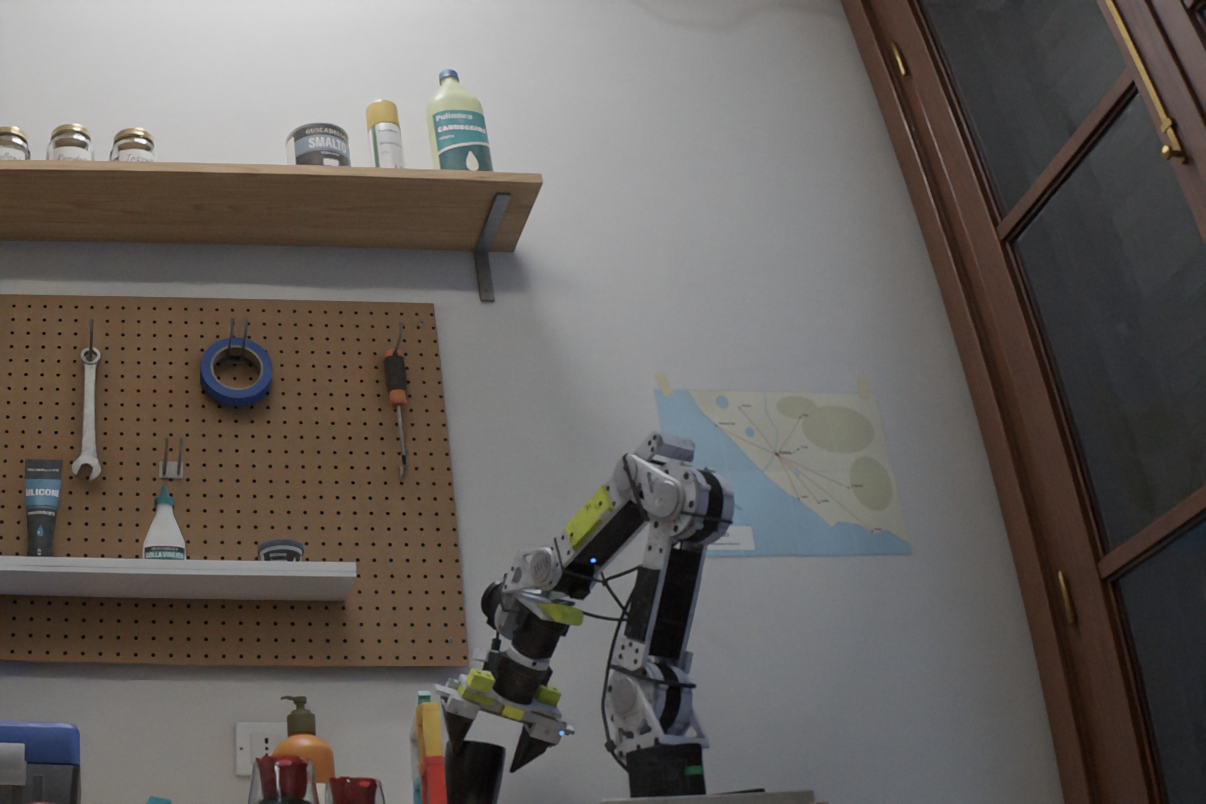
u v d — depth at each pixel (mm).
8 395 2250
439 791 1583
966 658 1984
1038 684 1953
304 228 2347
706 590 2066
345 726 1995
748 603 2052
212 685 2034
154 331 2297
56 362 2276
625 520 1652
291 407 2222
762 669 2000
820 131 2491
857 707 1960
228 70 2587
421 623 2042
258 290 2354
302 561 2097
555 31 2619
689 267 2350
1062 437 1962
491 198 2245
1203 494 1616
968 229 2236
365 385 2236
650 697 1502
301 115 2531
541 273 2353
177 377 2255
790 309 2303
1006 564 2055
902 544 2082
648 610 1532
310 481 2160
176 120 2533
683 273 2345
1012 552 2053
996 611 2017
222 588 2034
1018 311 2083
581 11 2644
